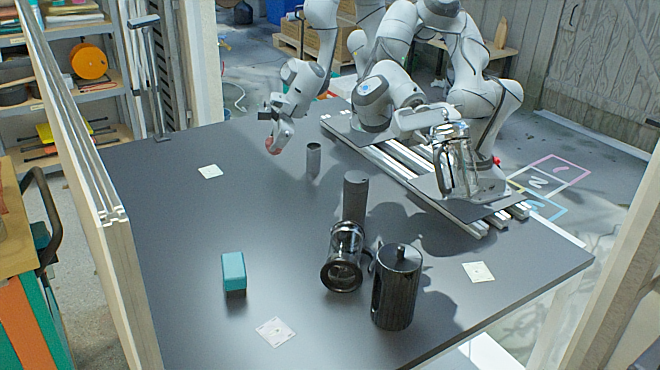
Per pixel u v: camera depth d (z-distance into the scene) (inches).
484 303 51.54
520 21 166.43
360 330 48.05
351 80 135.53
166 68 129.70
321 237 60.13
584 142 153.61
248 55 215.47
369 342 46.84
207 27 124.26
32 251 48.54
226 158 75.78
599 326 42.85
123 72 121.49
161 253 56.74
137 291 24.89
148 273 53.87
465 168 48.11
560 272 55.92
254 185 69.55
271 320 48.70
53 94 34.69
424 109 52.73
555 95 164.83
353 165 75.10
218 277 53.71
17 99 111.82
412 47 184.85
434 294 52.47
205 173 71.76
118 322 33.87
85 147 28.80
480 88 57.44
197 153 76.85
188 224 61.52
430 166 72.36
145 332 26.80
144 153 76.38
